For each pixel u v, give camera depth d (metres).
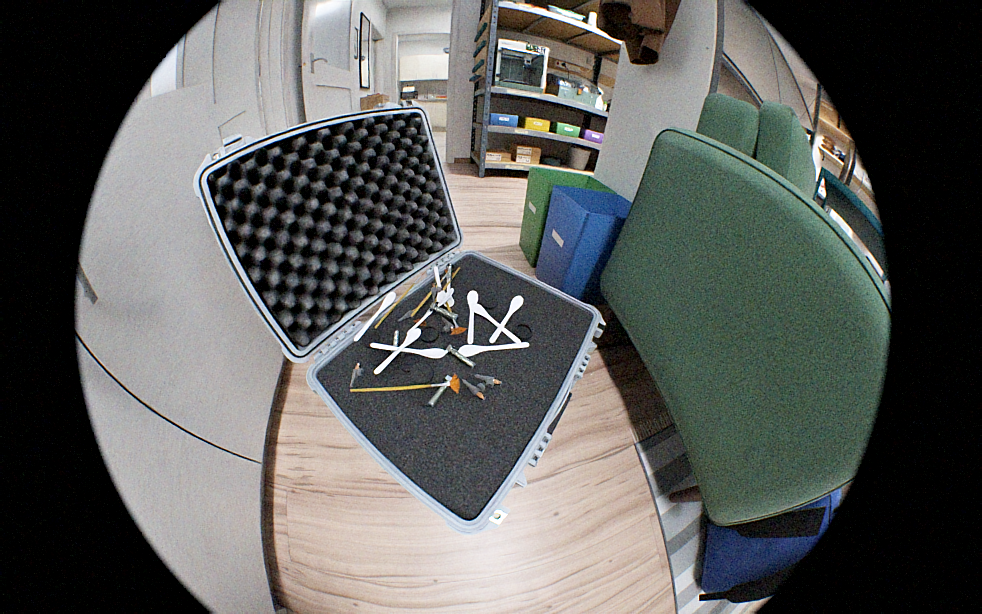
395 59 2.197
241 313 0.321
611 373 0.579
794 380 0.107
